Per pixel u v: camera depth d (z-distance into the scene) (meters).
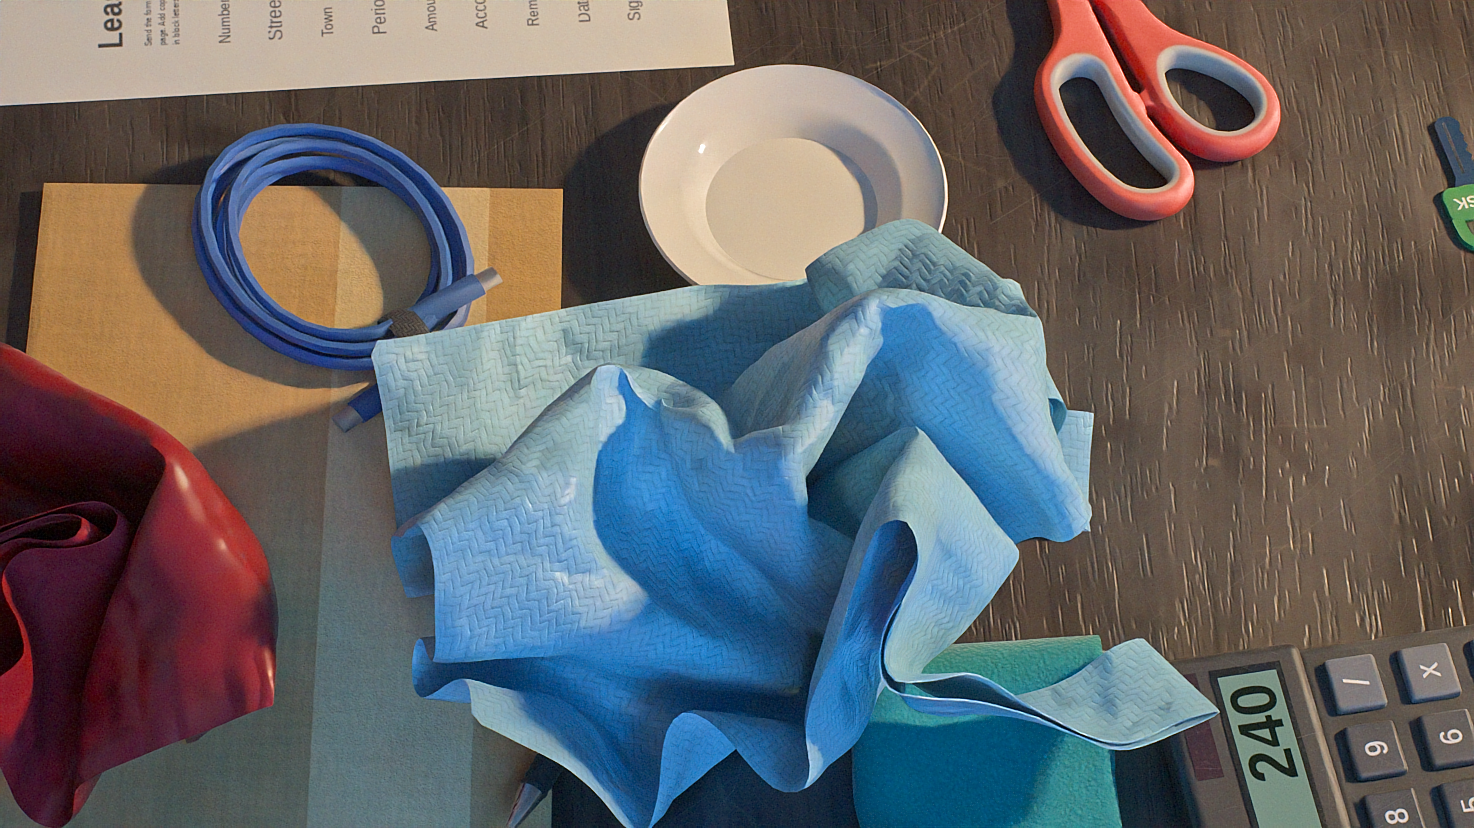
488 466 1.101
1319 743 1.137
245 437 1.196
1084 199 1.260
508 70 1.279
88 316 1.218
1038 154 1.269
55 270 1.227
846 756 1.149
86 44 1.279
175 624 1.088
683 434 1.113
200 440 1.195
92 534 1.100
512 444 1.106
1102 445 1.210
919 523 1.058
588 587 1.092
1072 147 1.257
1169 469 1.206
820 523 1.111
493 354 1.176
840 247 1.177
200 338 1.215
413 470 1.161
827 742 1.091
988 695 1.106
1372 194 1.265
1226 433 1.214
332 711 1.147
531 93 1.275
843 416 1.153
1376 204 1.263
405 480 1.161
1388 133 1.278
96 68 1.274
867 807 1.129
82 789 1.105
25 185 1.249
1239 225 1.256
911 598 1.090
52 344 1.212
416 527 1.093
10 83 1.269
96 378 1.206
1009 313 1.151
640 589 1.109
